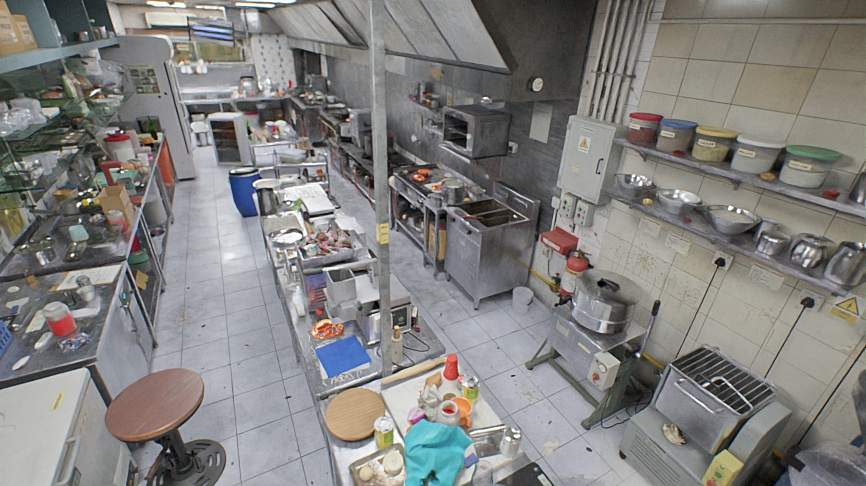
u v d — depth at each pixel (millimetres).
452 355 1832
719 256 2268
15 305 2229
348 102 8185
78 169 4229
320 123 8227
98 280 2486
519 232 3500
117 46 5338
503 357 3177
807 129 1847
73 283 2449
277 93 9172
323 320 2169
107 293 2380
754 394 2027
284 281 2543
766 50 1925
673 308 2623
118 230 2840
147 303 3386
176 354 3091
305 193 3998
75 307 2255
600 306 2417
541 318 3629
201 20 5063
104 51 5346
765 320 2155
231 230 4973
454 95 4507
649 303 2777
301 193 4001
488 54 2641
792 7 1811
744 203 2136
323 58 9279
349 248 2273
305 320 2220
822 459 1627
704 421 1953
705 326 2455
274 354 3125
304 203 3396
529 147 3561
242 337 3283
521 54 2587
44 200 3339
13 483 1396
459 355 3181
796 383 2083
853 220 1768
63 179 3802
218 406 2685
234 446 2434
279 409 2679
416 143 5653
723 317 2349
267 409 2676
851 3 1646
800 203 1923
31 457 1481
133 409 1940
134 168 4294
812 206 1885
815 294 1911
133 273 3559
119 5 8287
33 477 1417
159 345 3171
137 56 5527
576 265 3110
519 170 3747
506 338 3376
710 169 2005
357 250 2191
